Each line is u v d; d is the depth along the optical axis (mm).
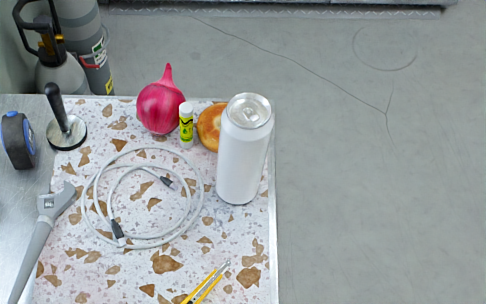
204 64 1984
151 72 1976
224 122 597
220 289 687
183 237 717
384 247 1678
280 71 1963
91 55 1479
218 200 738
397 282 1631
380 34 2021
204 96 1926
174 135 782
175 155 768
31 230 728
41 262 708
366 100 1902
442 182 1764
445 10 2060
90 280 696
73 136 773
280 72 1961
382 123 1861
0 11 1135
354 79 1940
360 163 1800
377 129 1852
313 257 1670
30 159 743
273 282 689
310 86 1932
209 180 750
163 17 2082
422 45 1995
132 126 790
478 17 2042
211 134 749
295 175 1788
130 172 759
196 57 1999
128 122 793
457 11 2056
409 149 1817
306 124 1868
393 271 1645
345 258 1666
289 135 1851
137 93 1939
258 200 736
